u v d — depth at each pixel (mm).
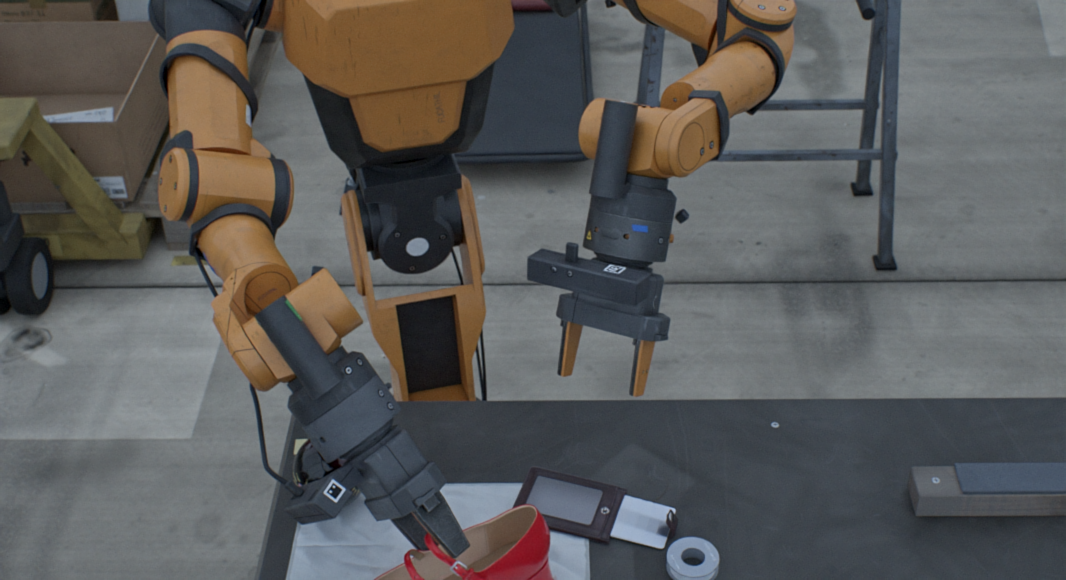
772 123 3933
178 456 2912
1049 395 3007
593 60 4250
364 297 1926
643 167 1415
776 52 1562
